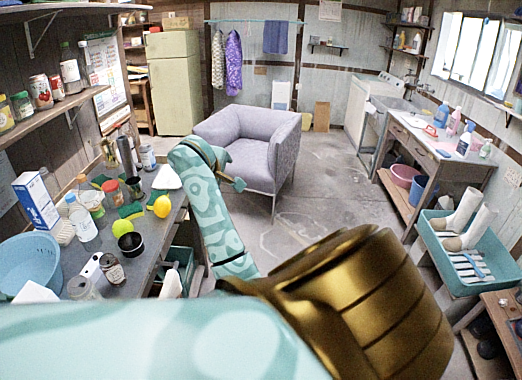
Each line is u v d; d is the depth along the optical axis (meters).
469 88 1.693
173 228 0.974
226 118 2.110
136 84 2.986
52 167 0.878
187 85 2.982
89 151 1.118
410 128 1.812
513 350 0.755
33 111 0.702
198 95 3.418
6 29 0.531
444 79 1.998
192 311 0.065
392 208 2.267
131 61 3.368
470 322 1.168
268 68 3.395
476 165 1.410
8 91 0.609
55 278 0.554
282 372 0.055
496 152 1.417
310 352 0.067
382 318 0.099
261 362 0.056
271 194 1.907
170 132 3.367
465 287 1.085
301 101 3.648
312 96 3.592
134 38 3.051
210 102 3.725
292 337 0.068
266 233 1.980
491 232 1.406
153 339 0.052
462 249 1.367
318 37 3.011
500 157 1.379
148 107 3.201
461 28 1.667
